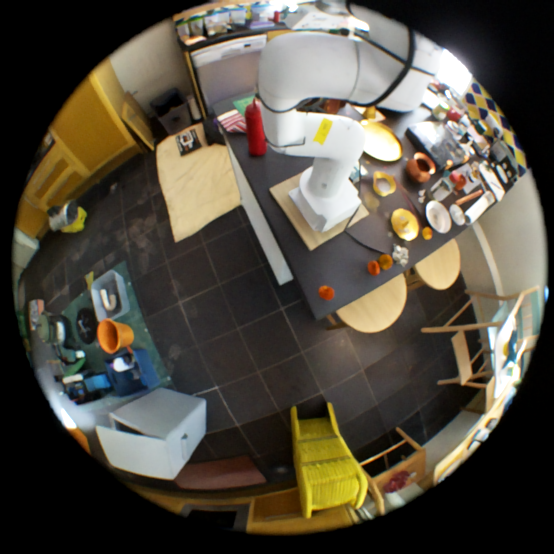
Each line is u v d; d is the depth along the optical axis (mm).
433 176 645
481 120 717
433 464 798
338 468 654
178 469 671
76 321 1345
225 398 1297
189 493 1008
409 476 726
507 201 840
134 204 1602
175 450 705
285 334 1402
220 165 1664
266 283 1473
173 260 1499
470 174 633
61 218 1223
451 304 1444
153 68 1260
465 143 716
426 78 113
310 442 944
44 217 1327
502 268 1074
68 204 1257
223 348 1375
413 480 686
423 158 573
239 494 1016
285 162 635
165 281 1466
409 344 1381
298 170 629
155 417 827
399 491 747
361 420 1259
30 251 1333
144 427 688
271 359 1365
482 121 712
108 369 1137
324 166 404
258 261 1504
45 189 1089
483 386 902
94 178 1570
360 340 1393
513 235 874
